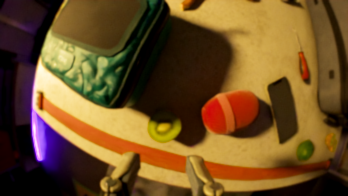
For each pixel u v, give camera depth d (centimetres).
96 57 12.2
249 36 22.3
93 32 11.8
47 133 70.9
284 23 22.9
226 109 16.6
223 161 21.9
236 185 22.1
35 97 19.4
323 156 24.0
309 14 23.9
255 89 22.3
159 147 21.4
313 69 23.4
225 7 22.1
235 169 21.6
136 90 16.1
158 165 21.1
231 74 22.1
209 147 21.8
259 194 80.4
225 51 22.0
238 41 22.2
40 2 40.6
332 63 16.2
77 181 72.4
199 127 21.7
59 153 71.7
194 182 6.6
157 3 13.1
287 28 22.9
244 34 22.3
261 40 22.4
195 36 21.8
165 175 21.4
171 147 21.5
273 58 22.6
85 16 11.6
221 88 22.0
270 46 22.5
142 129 21.3
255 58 22.3
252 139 22.2
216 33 22.0
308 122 23.2
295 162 23.0
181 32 21.7
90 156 74.0
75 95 20.6
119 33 12.3
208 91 21.8
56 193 68.6
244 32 22.3
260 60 22.4
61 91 20.3
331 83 16.8
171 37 21.6
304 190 84.7
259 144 22.3
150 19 13.1
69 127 20.0
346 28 8.3
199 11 21.9
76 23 11.5
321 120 23.6
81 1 11.5
